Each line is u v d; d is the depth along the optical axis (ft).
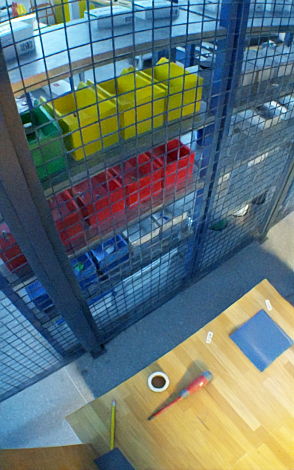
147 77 3.043
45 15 13.483
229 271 6.734
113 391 2.630
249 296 3.195
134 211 3.849
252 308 3.114
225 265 6.822
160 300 5.952
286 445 2.257
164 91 2.847
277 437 2.316
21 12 8.541
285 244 7.145
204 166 3.985
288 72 4.076
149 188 3.813
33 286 4.487
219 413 2.499
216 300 6.340
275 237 7.262
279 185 5.675
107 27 2.392
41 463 1.057
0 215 2.474
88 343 5.046
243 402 2.550
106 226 3.716
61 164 2.736
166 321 6.082
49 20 15.315
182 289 6.087
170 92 2.923
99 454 2.267
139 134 3.069
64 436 4.692
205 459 2.241
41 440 4.604
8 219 2.320
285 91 3.798
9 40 1.934
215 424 2.438
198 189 4.207
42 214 2.527
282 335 2.910
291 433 2.324
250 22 2.688
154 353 5.699
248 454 2.243
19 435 4.615
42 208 2.482
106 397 2.594
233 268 6.777
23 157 2.033
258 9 3.105
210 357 2.824
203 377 2.620
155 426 2.440
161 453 2.286
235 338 2.895
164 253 4.922
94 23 2.346
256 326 2.980
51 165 2.673
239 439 2.338
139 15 2.582
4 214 2.261
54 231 2.763
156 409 2.535
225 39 2.552
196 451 2.291
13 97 1.670
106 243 4.948
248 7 2.356
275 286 6.504
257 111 5.236
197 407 2.541
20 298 3.195
